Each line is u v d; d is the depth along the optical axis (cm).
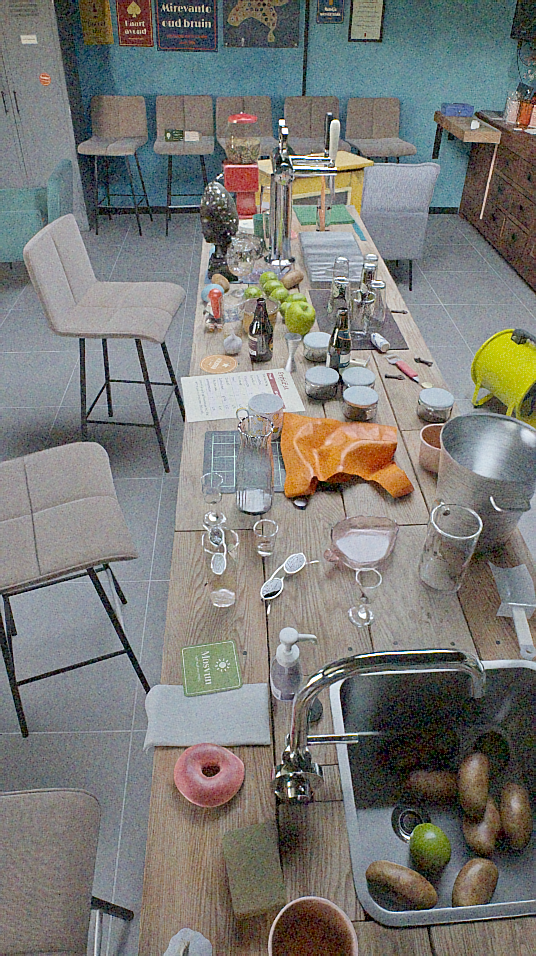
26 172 488.3
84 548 144.5
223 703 91.6
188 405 152.8
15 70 439.8
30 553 144.7
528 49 488.0
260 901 69.0
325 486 129.7
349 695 98.8
